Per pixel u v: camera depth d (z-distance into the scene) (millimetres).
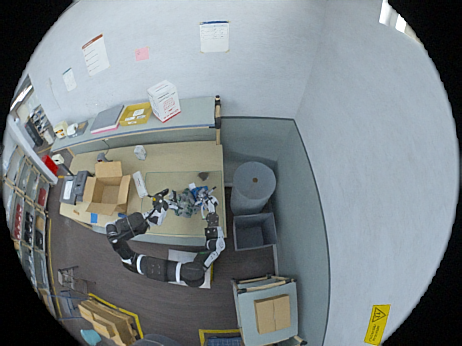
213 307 1376
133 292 1331
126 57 661
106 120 835
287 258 1355
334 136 746
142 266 581
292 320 754
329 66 644
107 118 845
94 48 481
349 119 599
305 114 1045
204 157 1314
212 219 825
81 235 1564
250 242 1805
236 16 560
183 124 885
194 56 774
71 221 1628
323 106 808
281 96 1058
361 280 401
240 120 1249
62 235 1433
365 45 308
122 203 915
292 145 1319
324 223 842
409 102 203
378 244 377
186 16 530
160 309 1274
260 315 737
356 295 383
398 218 295
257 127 1321
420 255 116
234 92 1028
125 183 987
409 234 213
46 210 1536
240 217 1550
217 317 1301
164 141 1381
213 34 659
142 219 579
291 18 538
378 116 400
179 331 1120
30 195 1034
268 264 1674
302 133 1125
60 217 1591
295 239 1233
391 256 275
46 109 610
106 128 839
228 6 498
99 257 1475
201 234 1023
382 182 412
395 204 325
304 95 1013
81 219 948
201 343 1037
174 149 1343
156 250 1684
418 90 134
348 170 646
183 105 970
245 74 910
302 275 1008
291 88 994
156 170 1239
